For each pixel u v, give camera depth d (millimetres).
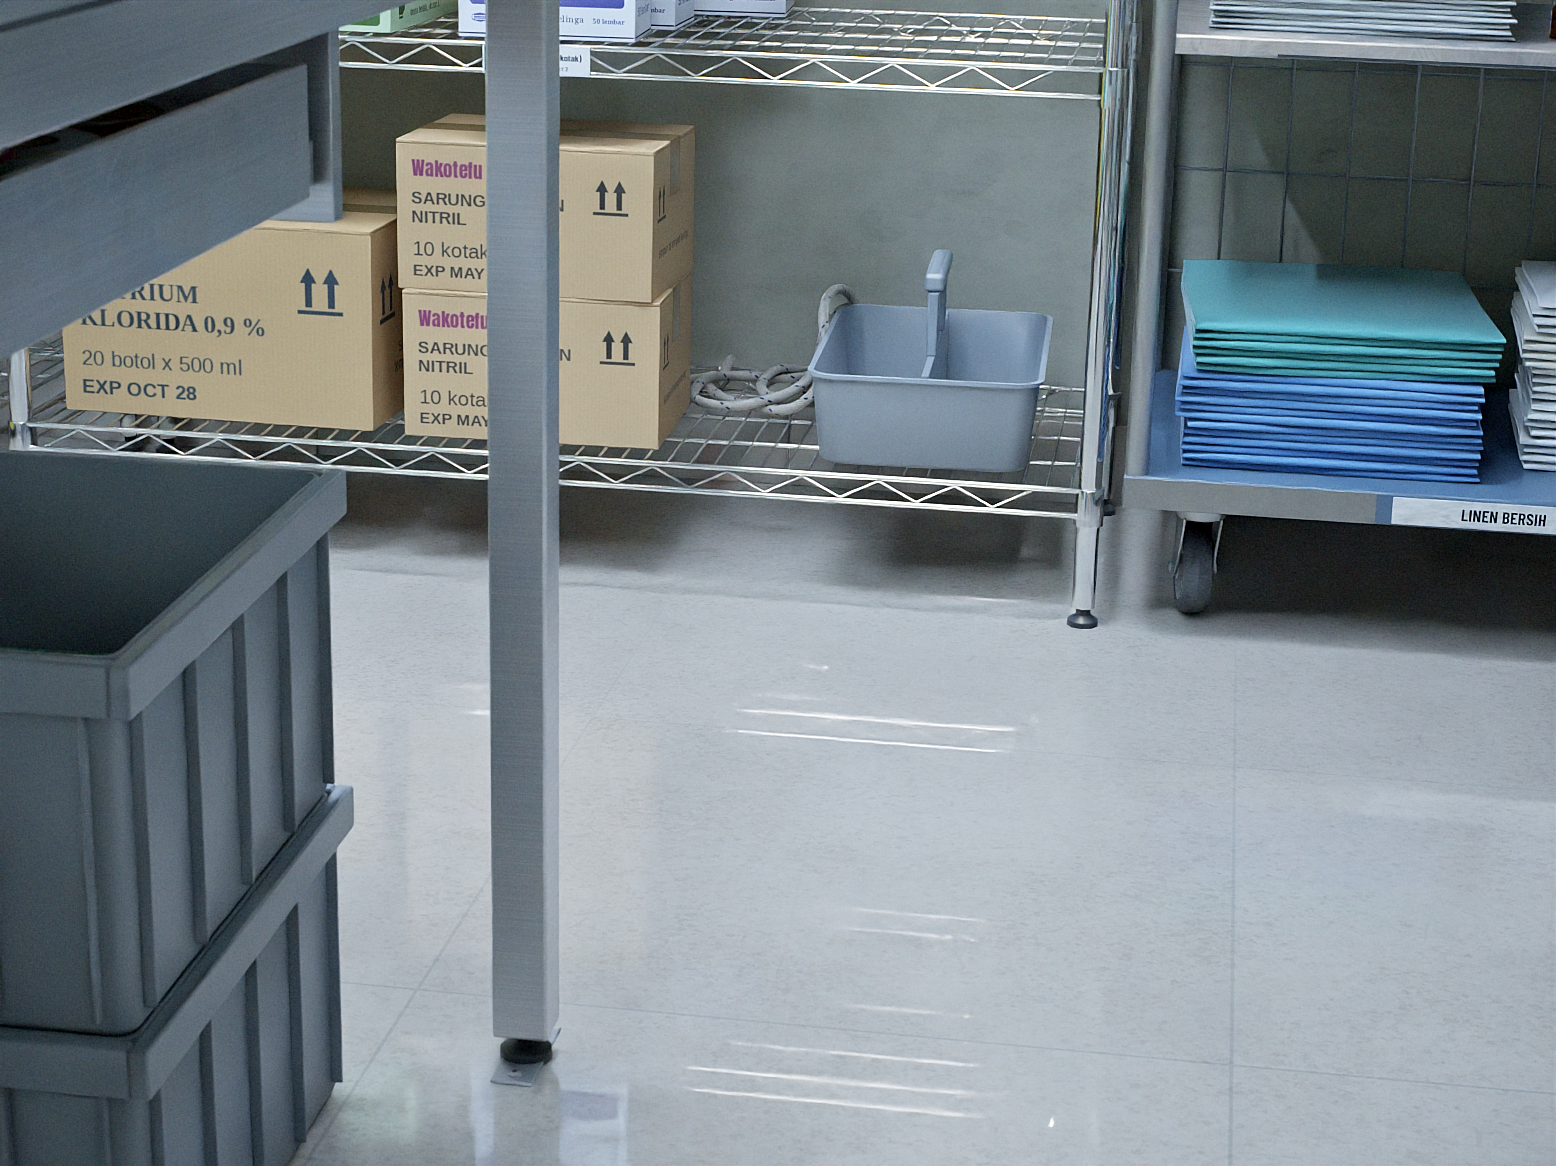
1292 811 2472
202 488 1828
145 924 1524
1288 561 3196
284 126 1435
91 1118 1546
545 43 1762
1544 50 2689
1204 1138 1903
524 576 1868
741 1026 2049
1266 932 2226
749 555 3172
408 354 3029
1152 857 2366
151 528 1842
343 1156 1854
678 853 2353
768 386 3309
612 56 3344
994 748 2605
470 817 2417
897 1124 1913
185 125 1296
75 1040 1526
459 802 2449
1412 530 3328
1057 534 3279
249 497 1826
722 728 2639
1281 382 2863
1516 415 3008
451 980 2111
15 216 1118
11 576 1867
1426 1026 2072
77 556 1855
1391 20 2756
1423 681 2811
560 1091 1947
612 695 2720
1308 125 3237
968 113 3296
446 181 2975
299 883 1779
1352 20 2763
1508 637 2950
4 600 1873
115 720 1476
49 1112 1548
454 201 2979
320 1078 1899
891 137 3319
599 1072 1976
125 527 1844
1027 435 2948
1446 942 2215
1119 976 2143
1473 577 3153
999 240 3334
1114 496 3396
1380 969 2165
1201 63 3211
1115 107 2783
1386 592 3092
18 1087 1533
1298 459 2879
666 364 3036
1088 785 2521
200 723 1605
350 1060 1984
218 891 1656
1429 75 3175
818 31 3264
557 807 1950
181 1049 1570
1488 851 2394
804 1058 2003
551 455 1856
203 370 3086
